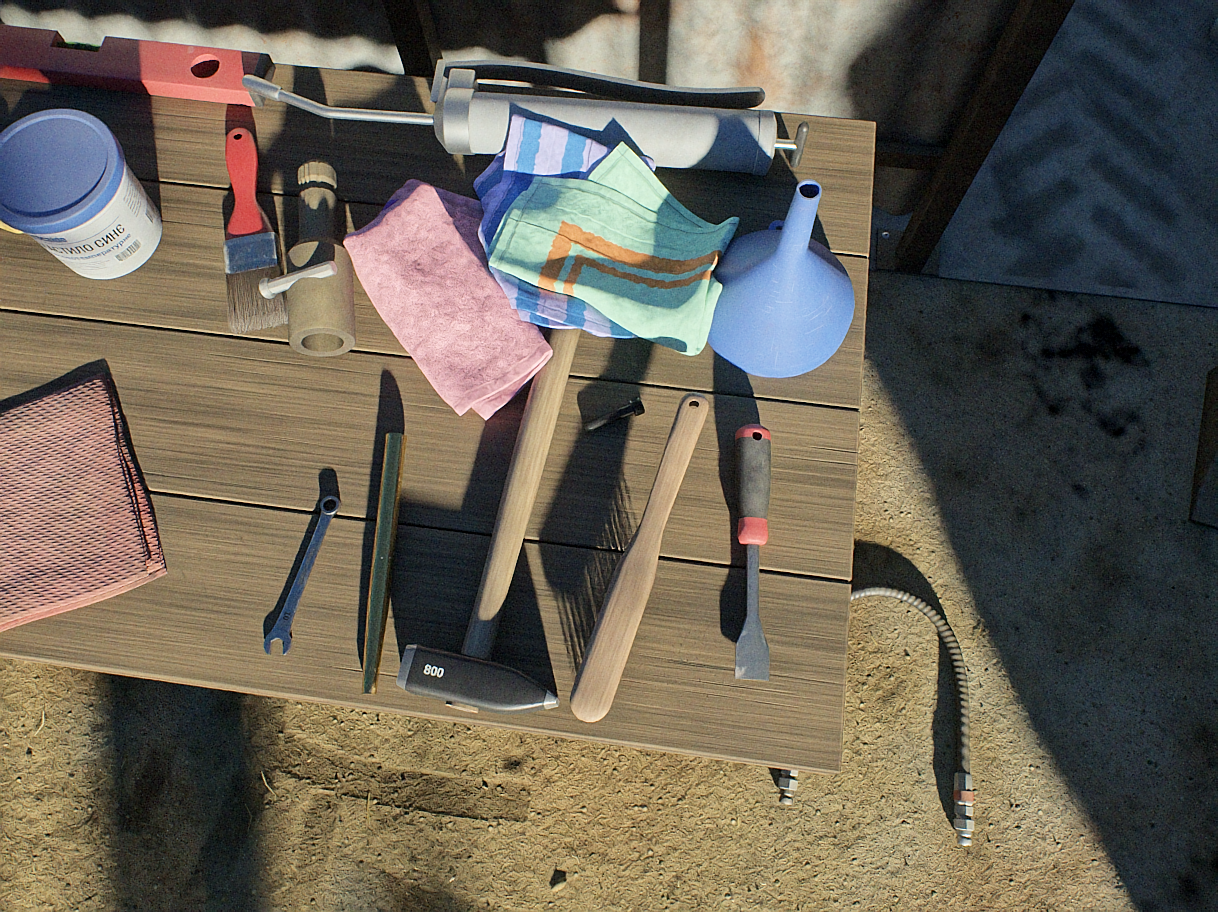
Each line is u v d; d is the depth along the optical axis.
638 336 0.871
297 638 0.795
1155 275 1.840
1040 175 1.918
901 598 1.638
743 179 0.930
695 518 0.821
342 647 0.792
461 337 0.856
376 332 0.885
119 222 0.854
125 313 0.898
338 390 0.867
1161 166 1.919
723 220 0.916
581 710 0.735
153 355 0.883
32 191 0.815
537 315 0.844
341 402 0.863
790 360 0.839
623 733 0.765
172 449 0.852
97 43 1.671
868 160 0.934
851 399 0.853
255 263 0.893
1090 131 1.950
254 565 0.816
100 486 0.835
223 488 0.839
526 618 0.796
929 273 1.845
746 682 0.776
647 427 0.849
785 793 1.532
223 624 0.800
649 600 0.799
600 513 0.824
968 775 1.534
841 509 0.821
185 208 0.934
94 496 0.832
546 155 0.895
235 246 0.899
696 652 0.784
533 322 0.842
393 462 0.825
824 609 0.793
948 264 1.858
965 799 1.519
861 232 0.908
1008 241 1.871
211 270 0.911
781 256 0.782
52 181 0.818
